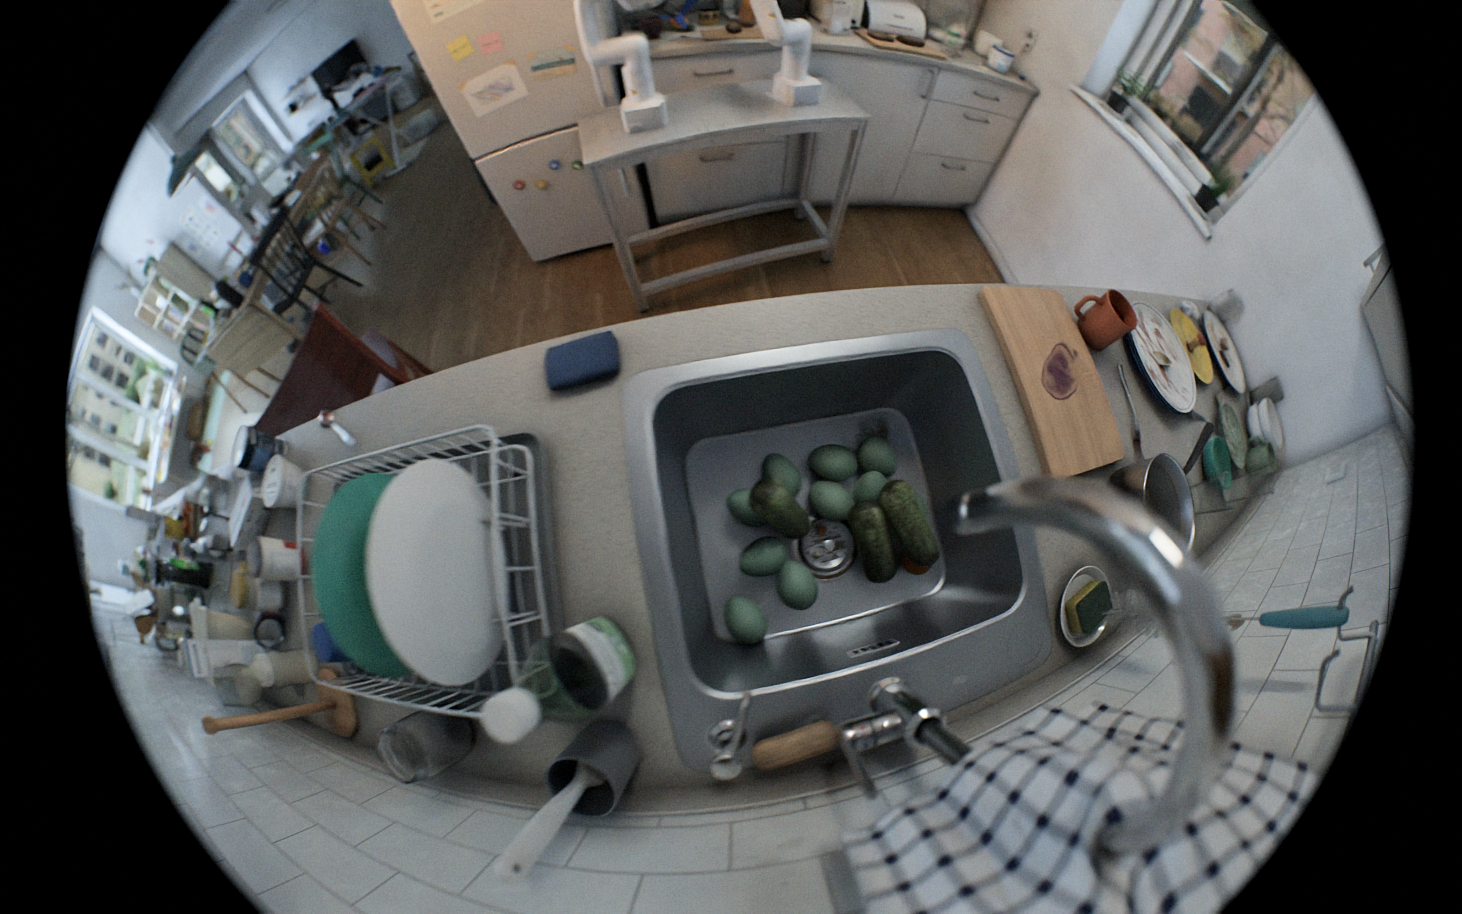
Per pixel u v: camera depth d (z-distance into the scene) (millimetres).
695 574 537
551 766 260
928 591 575
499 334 1536
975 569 504
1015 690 356
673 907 146
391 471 414
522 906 120
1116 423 463
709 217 1545
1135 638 313
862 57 927
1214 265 531
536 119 939
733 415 584
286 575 333
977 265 1673
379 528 200
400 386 477
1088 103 734
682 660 378
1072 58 663
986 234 1678
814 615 567
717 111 904
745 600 540
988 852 103
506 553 379
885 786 273
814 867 181
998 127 1182
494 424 458
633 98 794
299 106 1656
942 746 224
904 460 641
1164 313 550
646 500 429
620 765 284
